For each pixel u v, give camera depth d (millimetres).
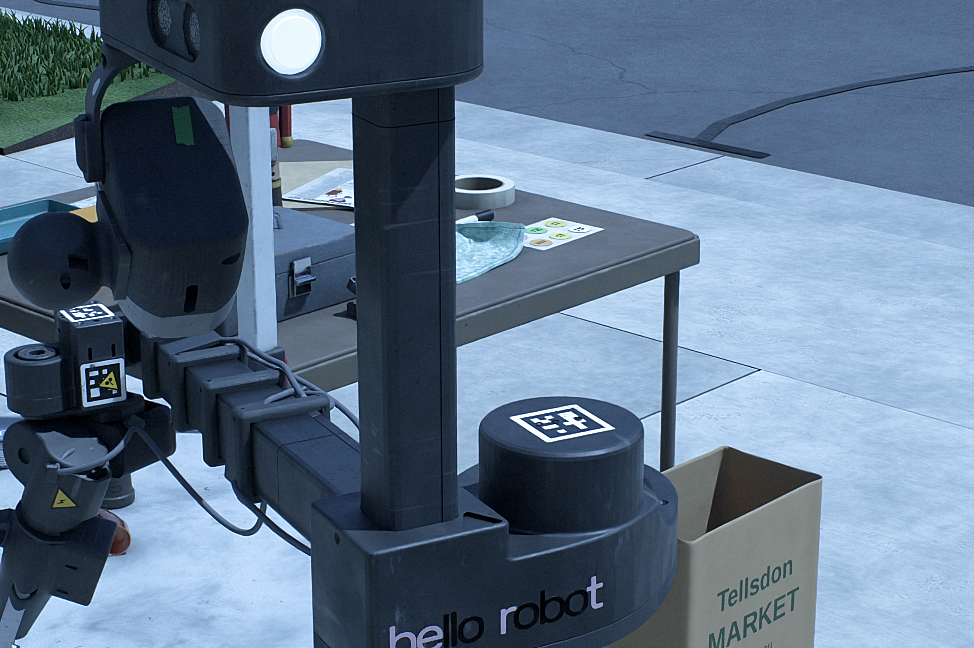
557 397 1119
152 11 983
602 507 1059
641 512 1085
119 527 1986
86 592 1476
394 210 967
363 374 1015
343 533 1017
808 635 3074
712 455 3108
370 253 986
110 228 1034
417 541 1006
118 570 1924
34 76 7234
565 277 2850
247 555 1954
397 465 1007
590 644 1072
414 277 982
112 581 1903
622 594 1080
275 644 1787
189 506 2061
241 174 2159
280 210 2839
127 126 1044
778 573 2980
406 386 996
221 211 1029
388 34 923
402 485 1010
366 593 1003
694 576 2824
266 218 2179
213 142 1050
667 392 3116
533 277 2847
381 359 993
